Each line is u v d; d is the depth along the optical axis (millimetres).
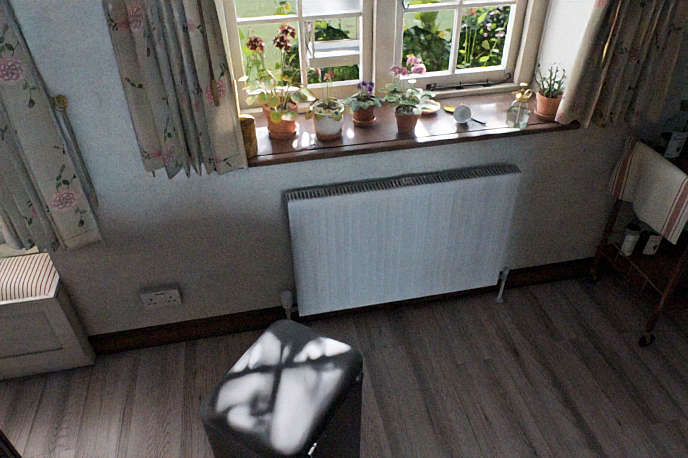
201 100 1603
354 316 2447
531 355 2253
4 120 1505
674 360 2220
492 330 2366
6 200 1649
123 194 1849
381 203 1993
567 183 2235
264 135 1976
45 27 1484
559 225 2380
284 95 2116
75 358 2204
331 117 1870
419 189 1984
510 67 2241
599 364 2210
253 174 1905
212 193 1918
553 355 2251
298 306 2232
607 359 2229
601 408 2046
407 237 2119
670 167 1872
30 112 1494
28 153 1533
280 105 1947
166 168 1672
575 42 1923
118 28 1438
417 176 2056
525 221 2322
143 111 1613
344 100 2010
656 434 1957
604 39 1799
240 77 2036
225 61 1533
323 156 1870
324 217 1974
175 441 1967
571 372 2181
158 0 1401
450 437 1961
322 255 2092
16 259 2045
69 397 2126
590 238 2475
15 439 1985
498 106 2139
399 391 2122
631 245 2325
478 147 2030
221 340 2347
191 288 2172
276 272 2212
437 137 1940
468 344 2305
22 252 2139
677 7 1735
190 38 1443
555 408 2050
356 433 1642
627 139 2070
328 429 1358
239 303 2278
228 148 1686
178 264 2084
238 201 1962
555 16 2022
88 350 2208
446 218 2105
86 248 1953
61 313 2013
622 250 2355
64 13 1472
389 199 1988
